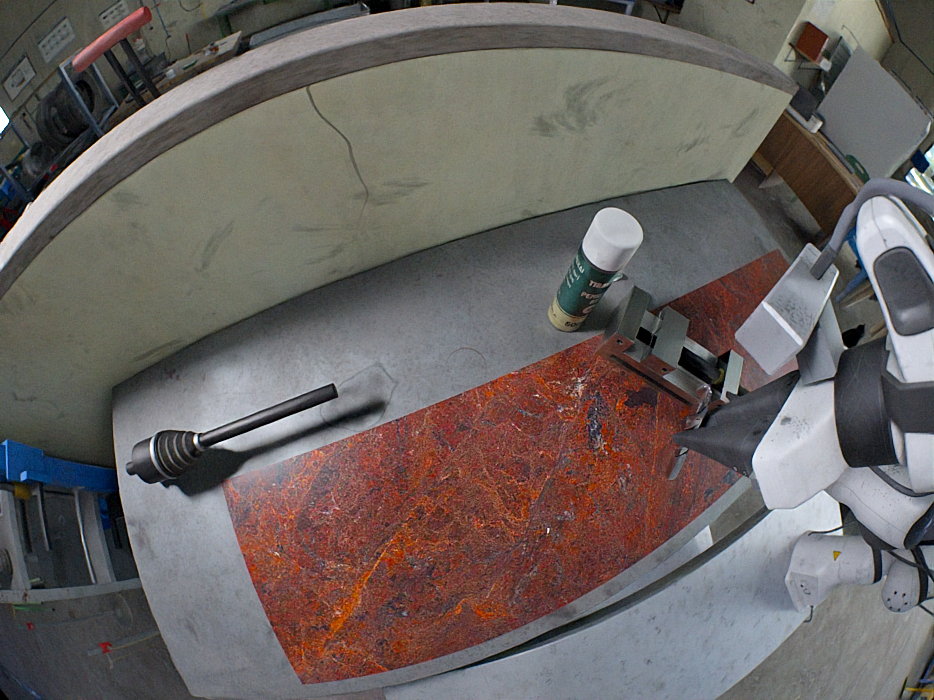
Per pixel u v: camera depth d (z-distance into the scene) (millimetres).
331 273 583
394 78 314
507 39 310
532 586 412
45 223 177
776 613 389
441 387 529
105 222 251
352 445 484
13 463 223
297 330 555
